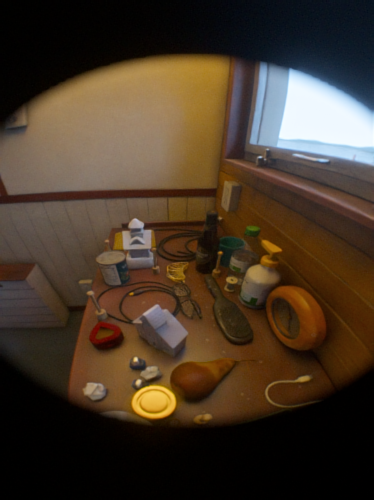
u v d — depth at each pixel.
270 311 0.420
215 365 0.314
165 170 0.816
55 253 0.998
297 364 0.346
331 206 0.238
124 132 0.695
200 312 0.447
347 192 0.276
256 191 0.558
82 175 0.772
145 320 0.312
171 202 0.916
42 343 1.084
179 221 0.863
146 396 0.259
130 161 0.769
